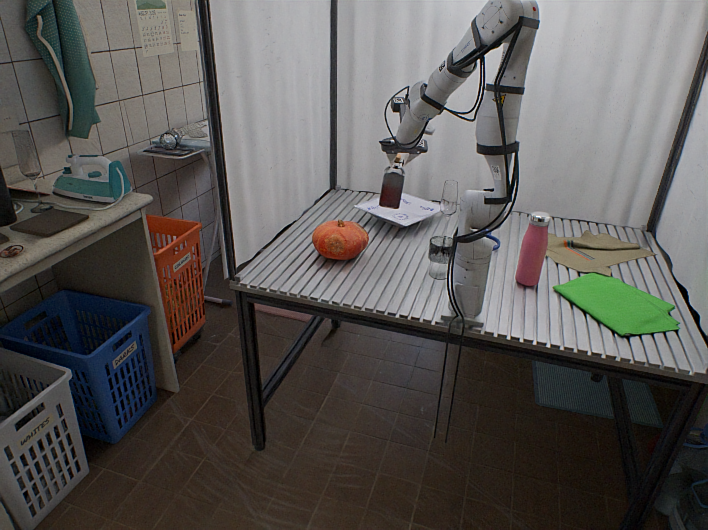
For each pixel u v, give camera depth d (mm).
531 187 1950
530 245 1418
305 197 1966
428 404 2047
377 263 1603
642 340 1249
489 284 1486
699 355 1205
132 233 1746
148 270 1803
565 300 1410
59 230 1384
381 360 2297
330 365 2256
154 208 2521
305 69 1750
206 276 2724
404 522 1576
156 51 2341
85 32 1812
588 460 1804
